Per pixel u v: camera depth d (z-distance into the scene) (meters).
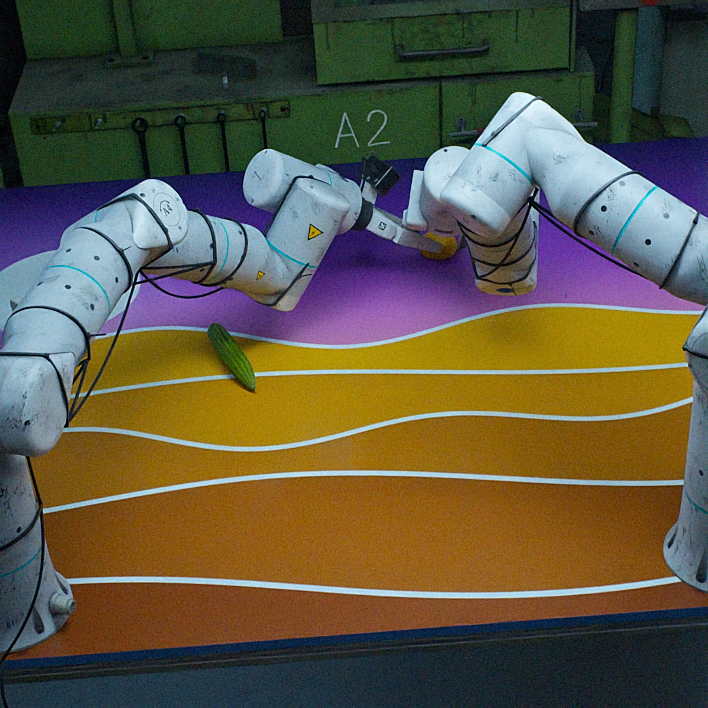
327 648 1.883
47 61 3.310
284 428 2.200
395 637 1.852
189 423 2.224
